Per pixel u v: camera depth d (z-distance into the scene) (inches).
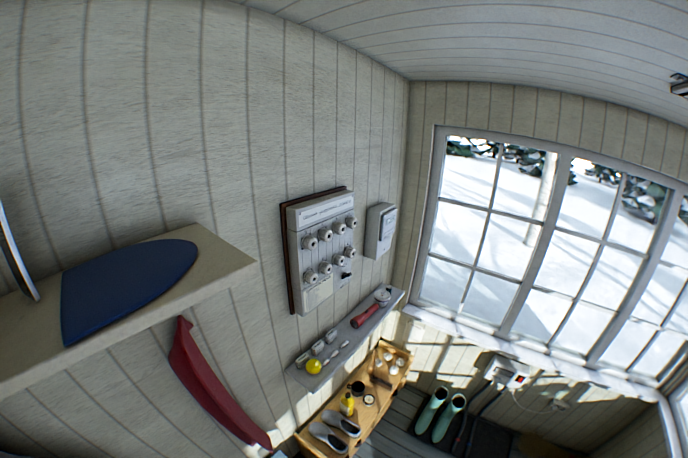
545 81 23.48
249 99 18.27
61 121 7.78
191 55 13.02
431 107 41.10
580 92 21.73
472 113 36.60
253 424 27.05
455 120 39.12
